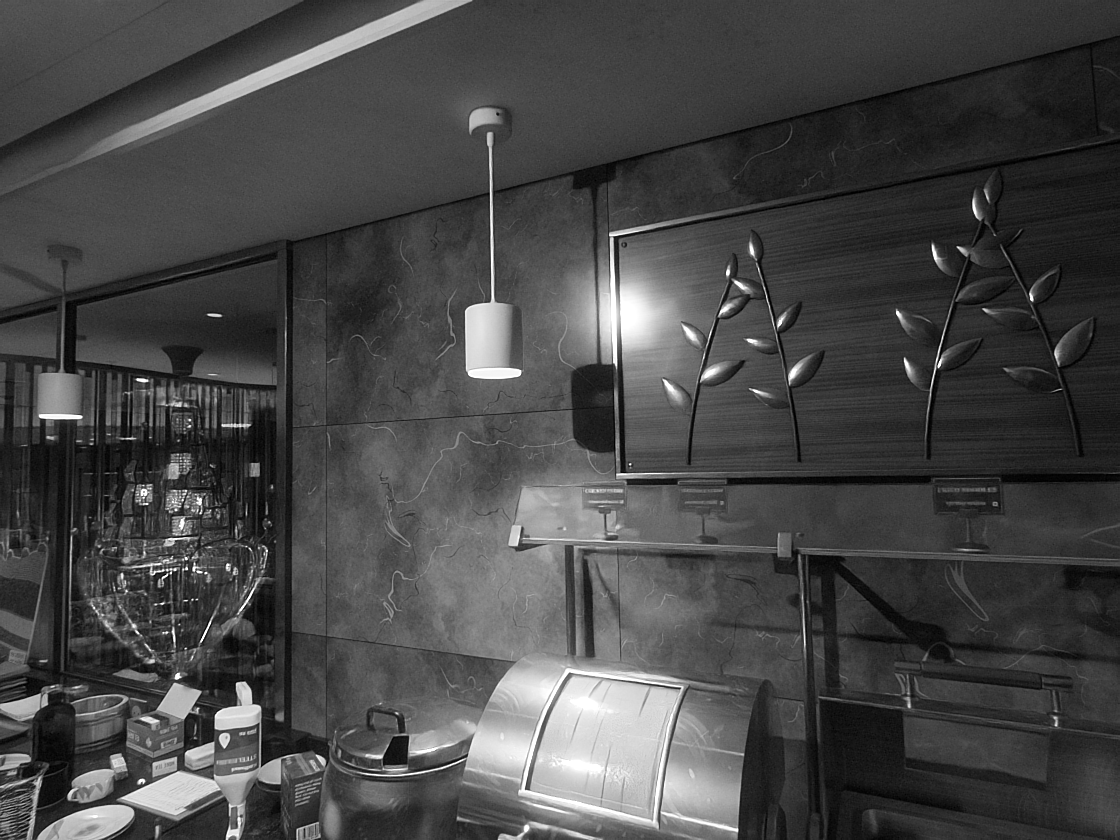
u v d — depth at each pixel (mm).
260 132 1336
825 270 1262
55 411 1915
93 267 2177
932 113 1209
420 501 1706
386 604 1741
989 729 1123
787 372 1284
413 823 1094
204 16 1035
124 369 4361
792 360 1281
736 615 1326
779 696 1281
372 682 1750
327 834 1136
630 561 1435
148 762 1794
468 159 1474
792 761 1264
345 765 1150
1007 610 1120
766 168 1342
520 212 1609
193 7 1015
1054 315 1094
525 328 1586
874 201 1228
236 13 1030
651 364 1414
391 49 1081
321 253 1916
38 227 1817
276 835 1419
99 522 3786
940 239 1175
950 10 1018
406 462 1734
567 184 1552
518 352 1240
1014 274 1117
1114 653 1053
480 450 1628
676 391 1375
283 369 1928
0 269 2176
